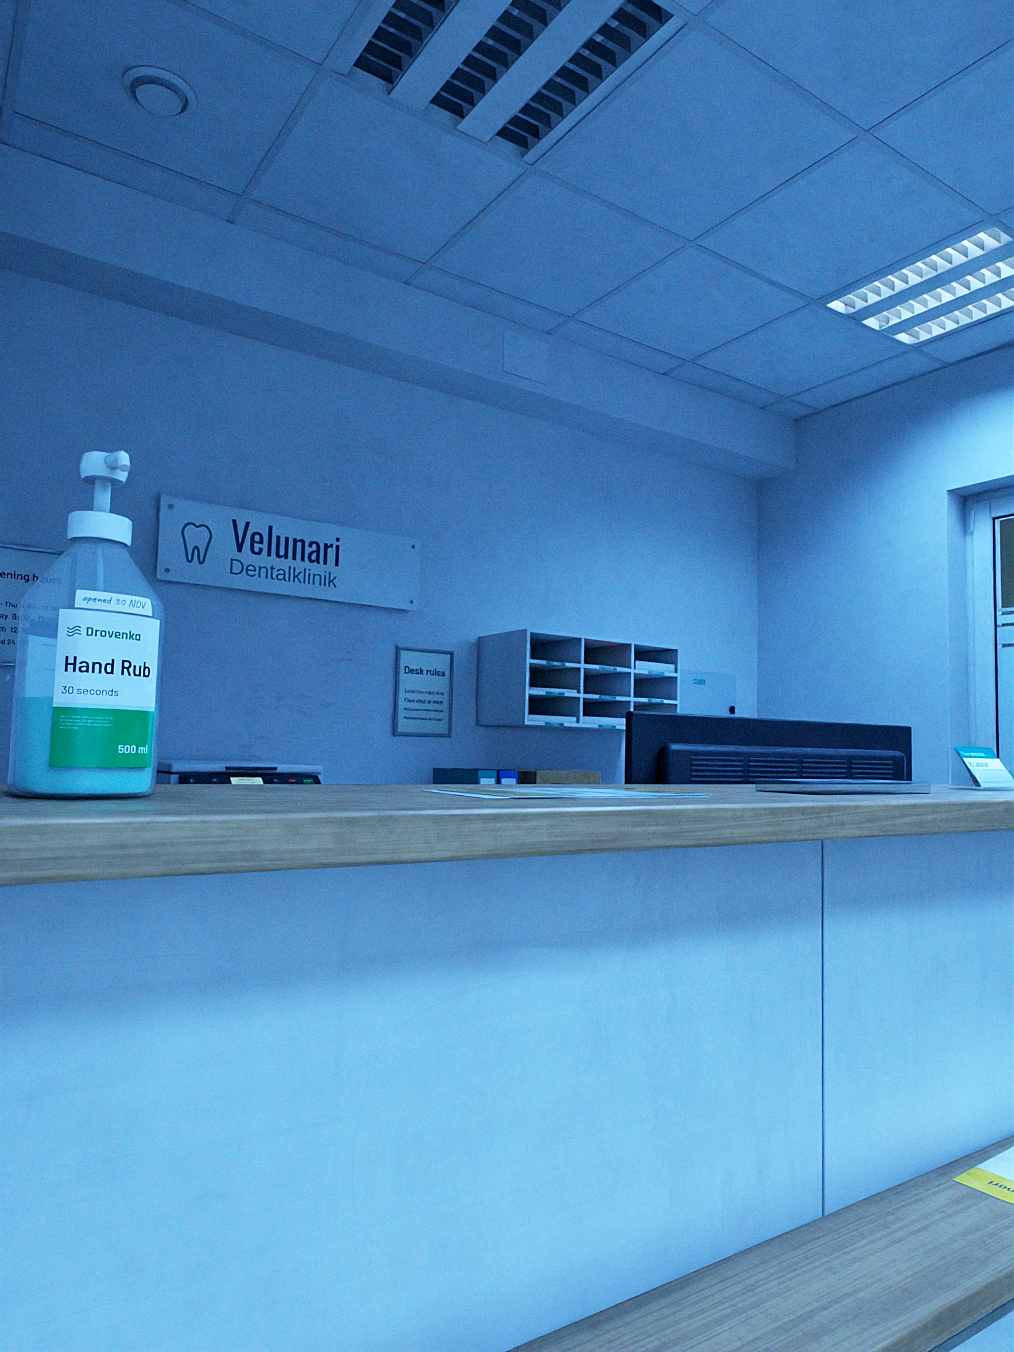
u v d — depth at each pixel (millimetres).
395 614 3170
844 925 866
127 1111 500
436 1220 604
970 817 800
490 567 3408
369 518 3132
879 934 896
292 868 449
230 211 2628
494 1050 636
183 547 2740
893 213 2550
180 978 519
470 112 2192
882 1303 693
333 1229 563
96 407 2649
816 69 2024
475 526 3379
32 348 2561
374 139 2298
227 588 2840
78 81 2123
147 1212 503
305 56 2027
